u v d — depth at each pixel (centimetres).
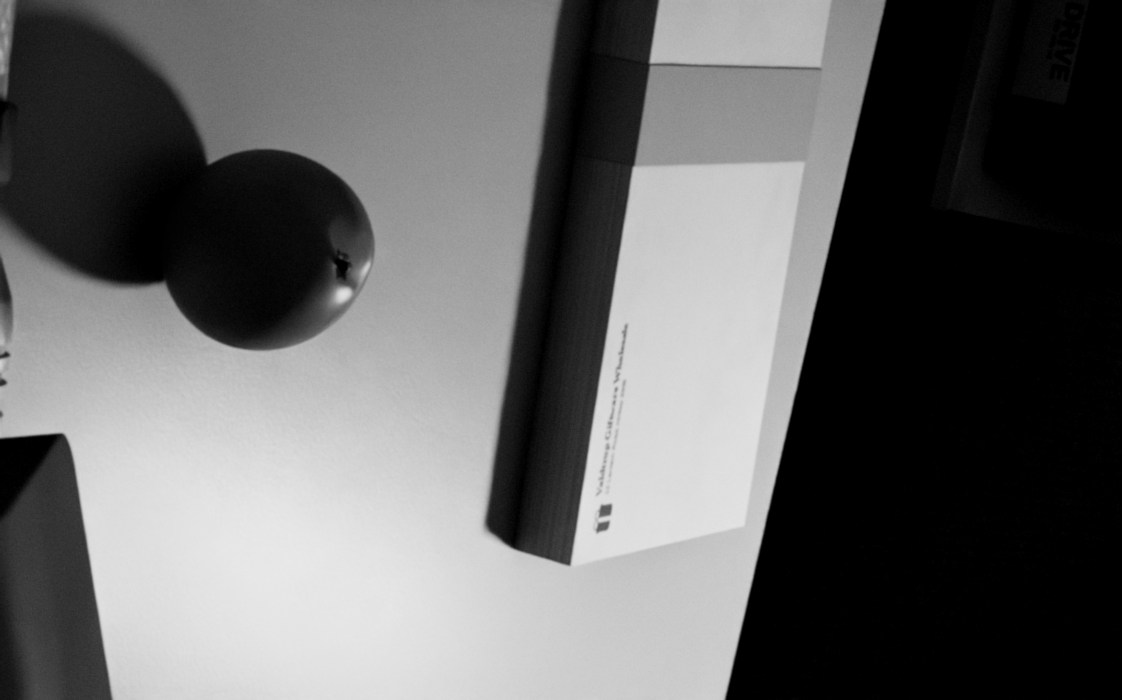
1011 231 222.8
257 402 83.1
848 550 296.6
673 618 106.0
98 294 76.5
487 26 88.5
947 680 16.5
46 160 73.8
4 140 66.8
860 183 281.6
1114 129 224.0
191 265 75.8
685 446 99.5
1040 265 242.3
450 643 94.1
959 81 225.5
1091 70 225.2
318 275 75.7
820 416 285.1
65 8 73.2
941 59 226.9
